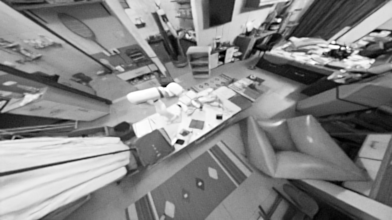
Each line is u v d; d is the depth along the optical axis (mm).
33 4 726
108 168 593
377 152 687
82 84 2258
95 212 975
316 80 1820
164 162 1232
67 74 2487
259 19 2392
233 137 1385
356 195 521
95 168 549
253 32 2134
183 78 2480
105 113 1743
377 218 425
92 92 2159
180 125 854
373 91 915
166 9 2343
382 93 893
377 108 1005
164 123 879
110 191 1077
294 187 938
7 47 1779
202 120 839
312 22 2954
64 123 1762
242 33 2315
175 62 2684
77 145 554
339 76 1353
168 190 1047
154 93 421
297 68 1910
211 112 926
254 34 2158
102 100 1838
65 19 924
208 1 1460
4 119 1282
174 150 692
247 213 903
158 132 731
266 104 1742
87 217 955
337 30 2708
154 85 1952
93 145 621
